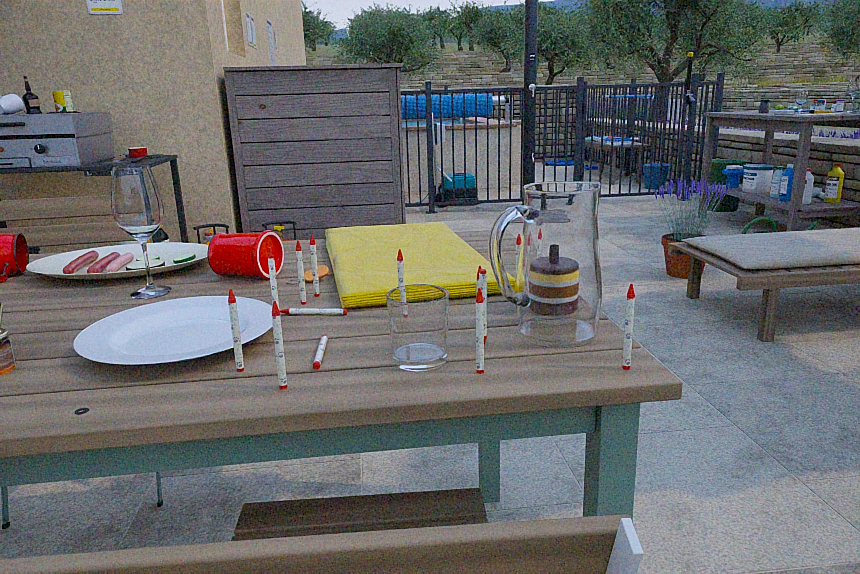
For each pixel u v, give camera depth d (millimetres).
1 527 1686
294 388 754
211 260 1205
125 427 677
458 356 831
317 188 3683
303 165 3638
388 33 22805
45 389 773
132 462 736
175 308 993
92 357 801
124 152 3458
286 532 885
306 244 1491
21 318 1032
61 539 1631
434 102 6748
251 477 1865
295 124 3571
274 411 700
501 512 1677
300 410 700
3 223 3316
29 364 848
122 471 738
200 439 690
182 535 1628
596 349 844
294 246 1474
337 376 783
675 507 1679
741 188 5066
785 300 3249
